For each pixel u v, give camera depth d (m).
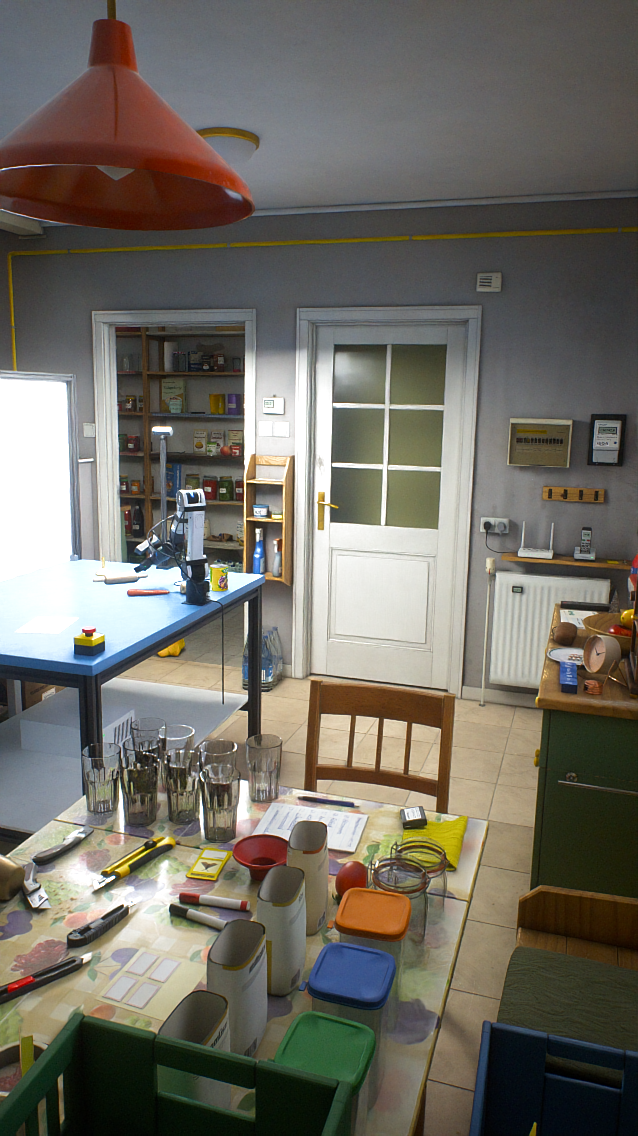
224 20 2.225
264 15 2.192
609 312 4.020
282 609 4.824
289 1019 1.162
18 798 2.855
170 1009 1.176
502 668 4.384
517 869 2.910
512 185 3.844
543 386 4.172
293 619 4.795
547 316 4.109
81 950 1.298
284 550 4.600
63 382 3.860
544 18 2.177
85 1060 0.862
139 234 4.688
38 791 2.908
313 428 4.638
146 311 4.738
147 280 4.722
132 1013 1.167
